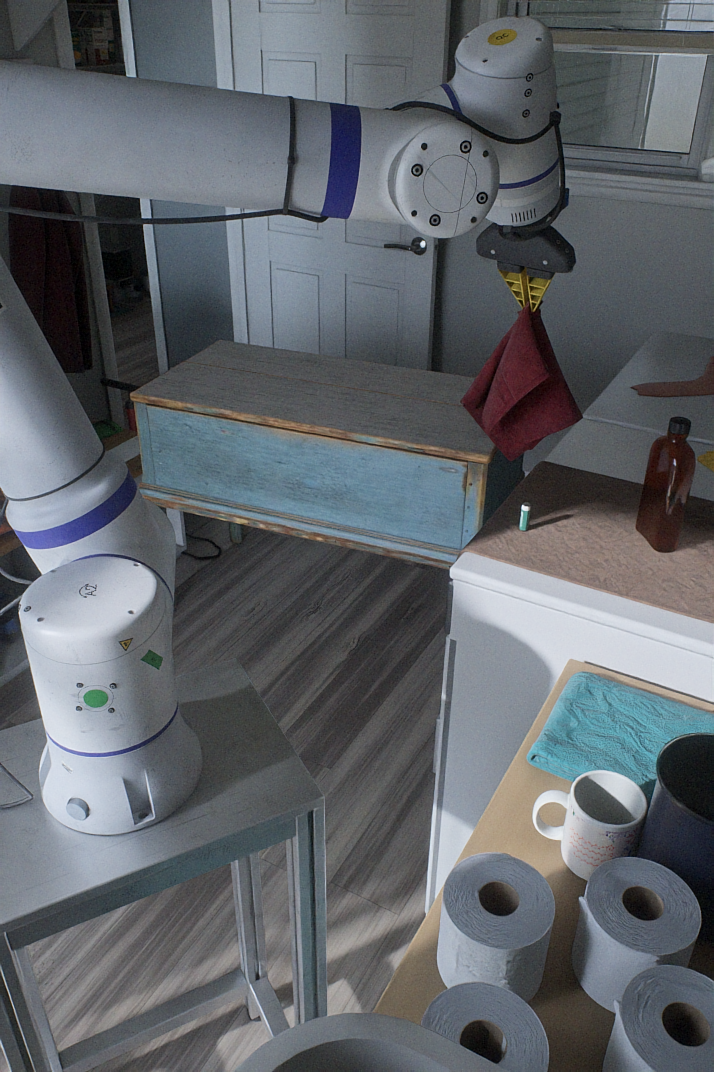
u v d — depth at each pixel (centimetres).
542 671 139.1
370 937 191.6
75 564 103.2
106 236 587.3
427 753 238.7
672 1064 71.7
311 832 113.7
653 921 82.9
